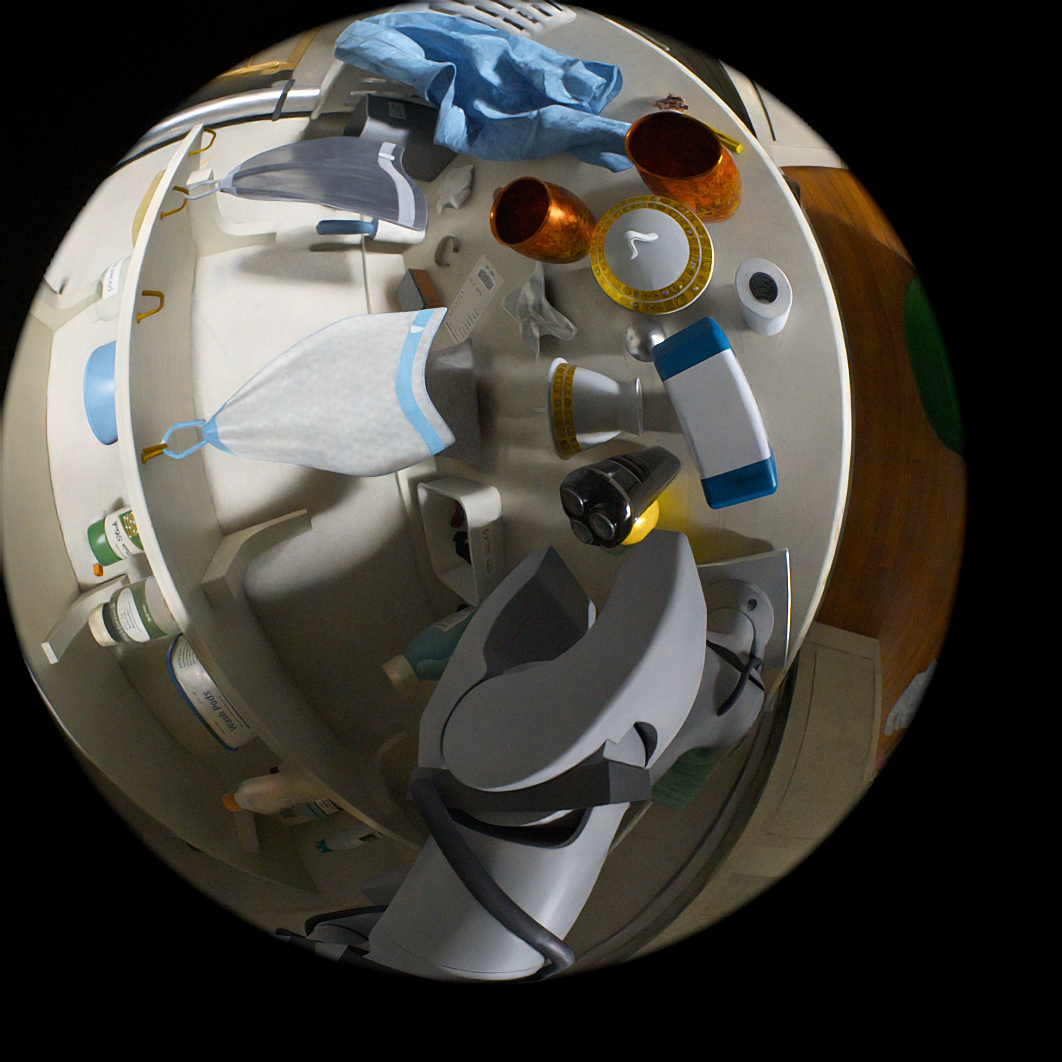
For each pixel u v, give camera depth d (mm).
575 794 52
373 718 613
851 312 280
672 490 278
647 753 85
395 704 652
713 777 431
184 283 237
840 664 360
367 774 482
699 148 85
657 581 89
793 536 176
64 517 144
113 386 116
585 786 53
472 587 575
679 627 79
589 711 65
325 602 538
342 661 563
